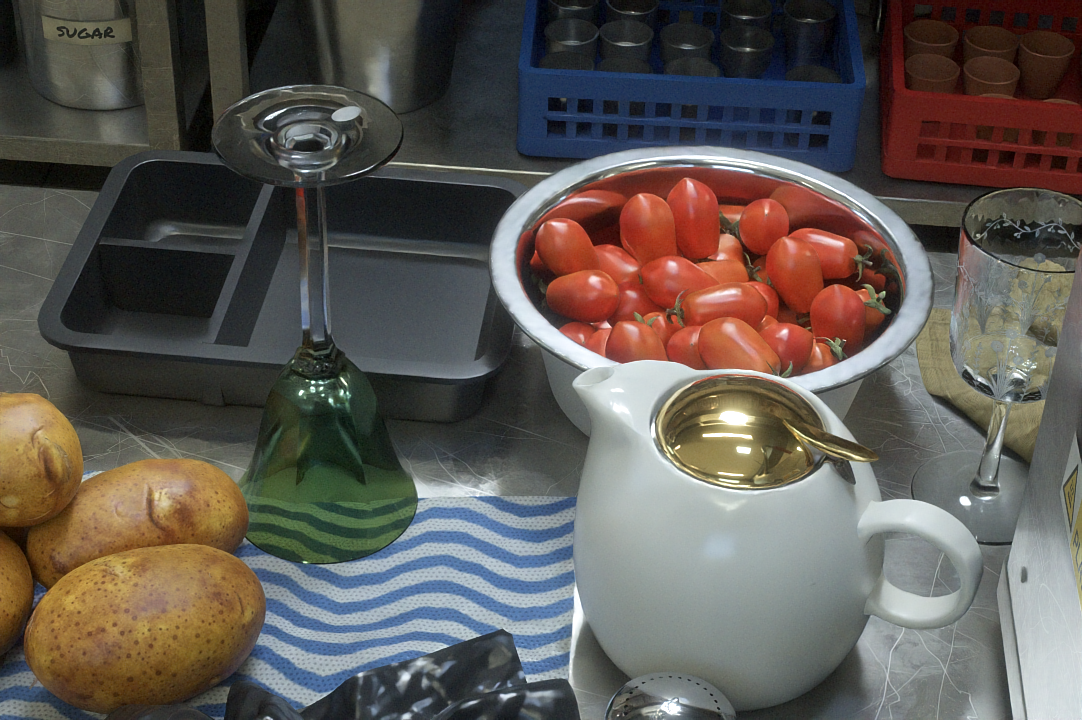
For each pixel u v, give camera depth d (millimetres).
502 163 2399
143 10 2298
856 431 976
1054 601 750
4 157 2437
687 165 1031
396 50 2409
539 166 2395
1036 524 794
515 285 938
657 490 782
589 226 1023
